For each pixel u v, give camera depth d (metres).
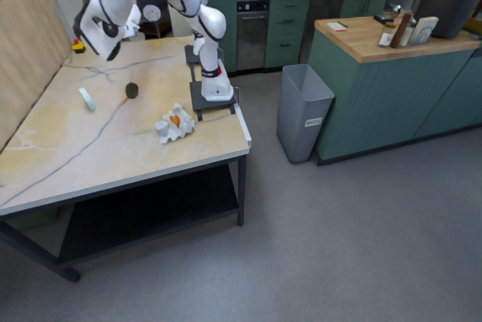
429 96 1.661
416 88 1.552
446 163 1.967
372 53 1.255
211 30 0.950
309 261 1.366
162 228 1.234
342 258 1.384
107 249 1.151
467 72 1.606
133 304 1.190
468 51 1.457
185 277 1.286
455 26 1.387
